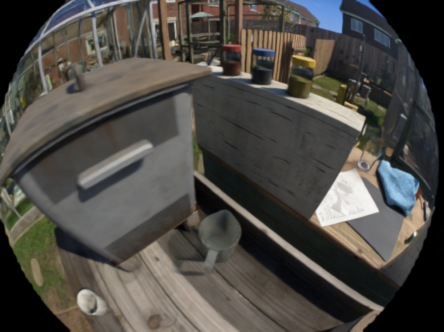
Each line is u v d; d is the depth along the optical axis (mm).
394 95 1921
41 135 111
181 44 3180
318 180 399
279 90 399
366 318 137
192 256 420
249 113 471
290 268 381
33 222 1241
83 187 163
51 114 145
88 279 341
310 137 365
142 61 305
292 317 287
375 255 354
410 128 998
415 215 398
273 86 421
